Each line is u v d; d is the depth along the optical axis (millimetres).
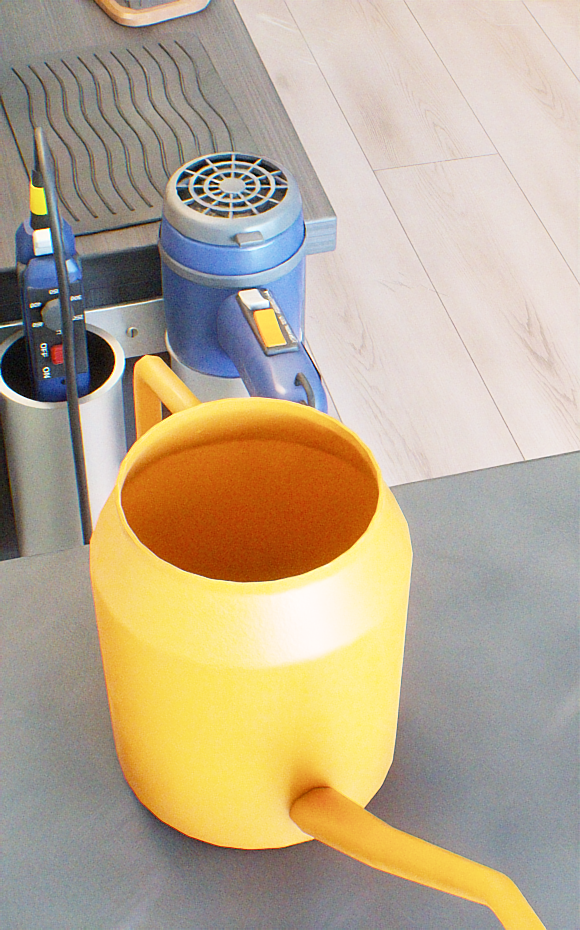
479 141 2824
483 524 756
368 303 2510
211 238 1095
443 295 2539
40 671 675
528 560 744
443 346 2461
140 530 630
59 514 1193
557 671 704
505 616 721
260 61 1367
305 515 654
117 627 570
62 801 634
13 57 1342
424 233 2638
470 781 662
